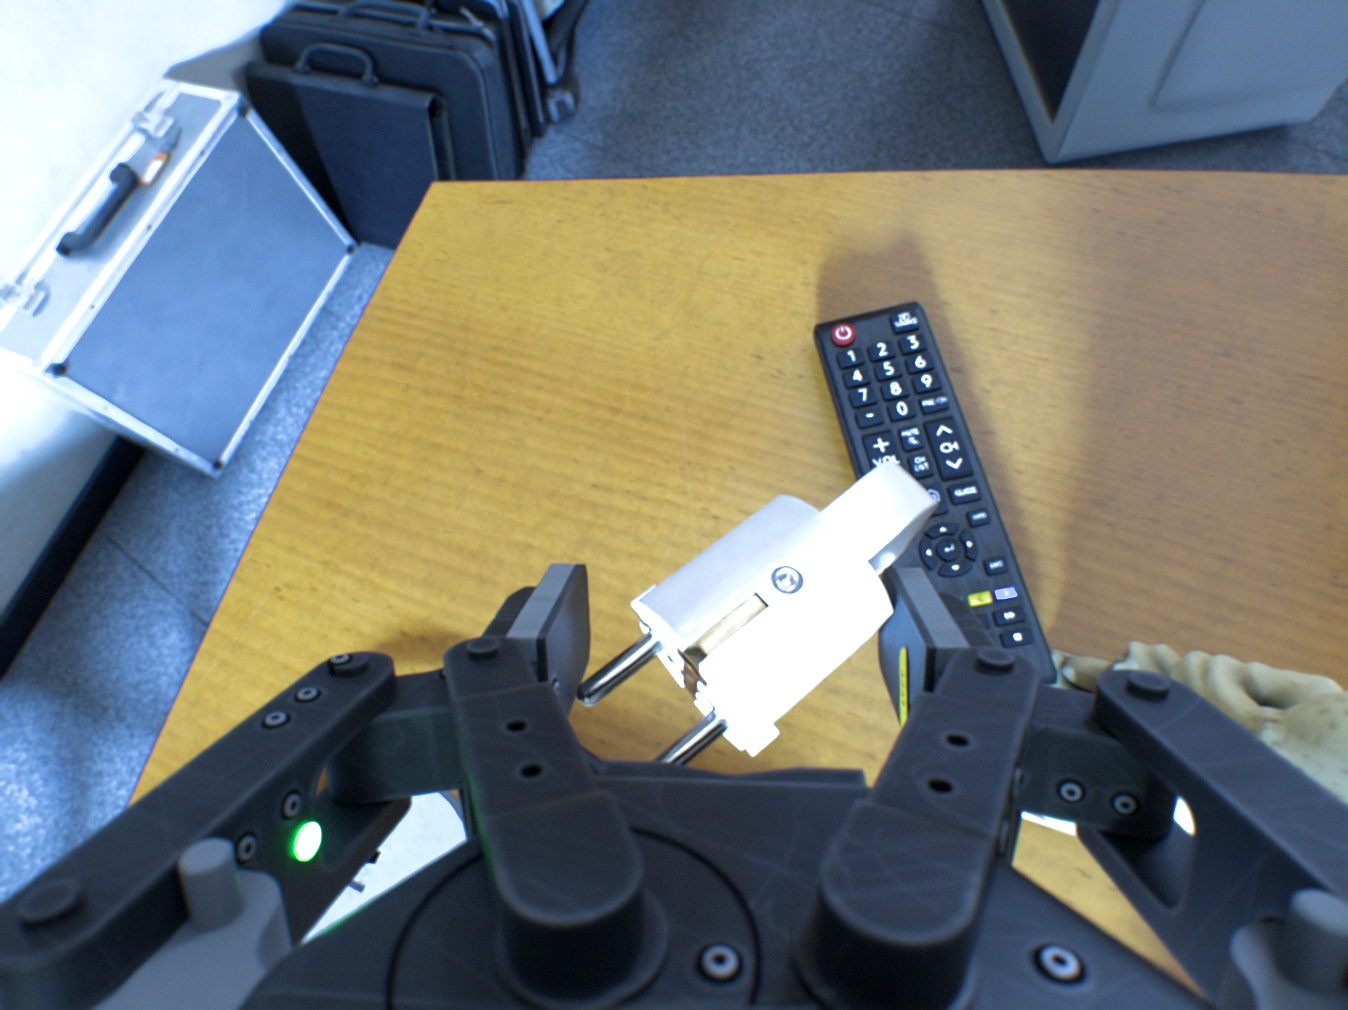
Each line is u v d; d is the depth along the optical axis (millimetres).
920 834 69
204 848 79
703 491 317
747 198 367
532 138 1412
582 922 60
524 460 335
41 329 963
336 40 1182
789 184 366
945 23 1363
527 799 78
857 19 1398
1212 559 278
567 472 330
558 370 349
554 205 384
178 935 78
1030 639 259
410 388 357
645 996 63
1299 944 69
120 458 1252
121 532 1241
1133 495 290
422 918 72
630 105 1405
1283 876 76
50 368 944
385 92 1155
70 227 1020
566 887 64
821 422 320
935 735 87
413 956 68
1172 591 276
